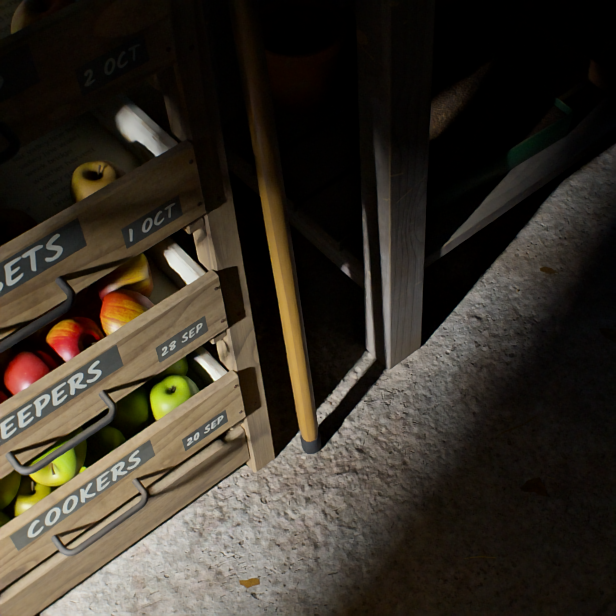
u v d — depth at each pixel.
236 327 1.319
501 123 1.668
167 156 1.052
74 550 1.306
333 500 1.554
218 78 1.768
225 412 1.409
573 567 1.471
